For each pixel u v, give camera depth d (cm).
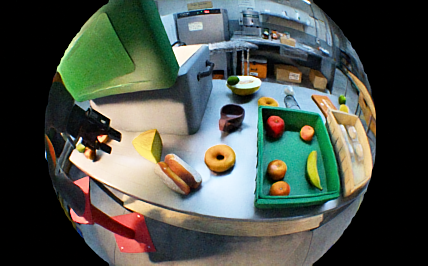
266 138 56.1
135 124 63.3
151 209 104.5
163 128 61.8
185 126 59.0
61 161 102.3
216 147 52.3
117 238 91.1
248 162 51.1
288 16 175.2
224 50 149.5
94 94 44.3
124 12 16.0
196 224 95.4
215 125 65.5
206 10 155.0
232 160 48.3
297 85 220.3
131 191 45.5
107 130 28.3
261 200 32.6
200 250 92.8
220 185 46.1
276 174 40.9
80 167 52.8
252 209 39.1
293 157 48.4
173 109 54.1
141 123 62.1
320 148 48.4
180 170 45.8
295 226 81.3
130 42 24.8
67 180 42.2
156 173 47.1
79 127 23.2
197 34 185.9
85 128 25.6
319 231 79.5
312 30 174.3
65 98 18.3
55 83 12.3
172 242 98.3
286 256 73.2
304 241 78.8
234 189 44.6
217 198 43.0
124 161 55.3
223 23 168.8
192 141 60.2
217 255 88.3
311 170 39.8
